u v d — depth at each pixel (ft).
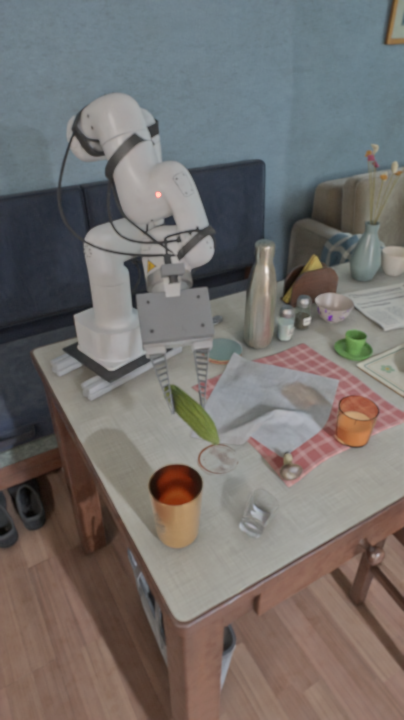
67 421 3.169
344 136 7.610
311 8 6.307
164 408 3.273
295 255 7.857
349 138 7.680
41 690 4.060
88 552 5.048
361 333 3.806
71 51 5.192
